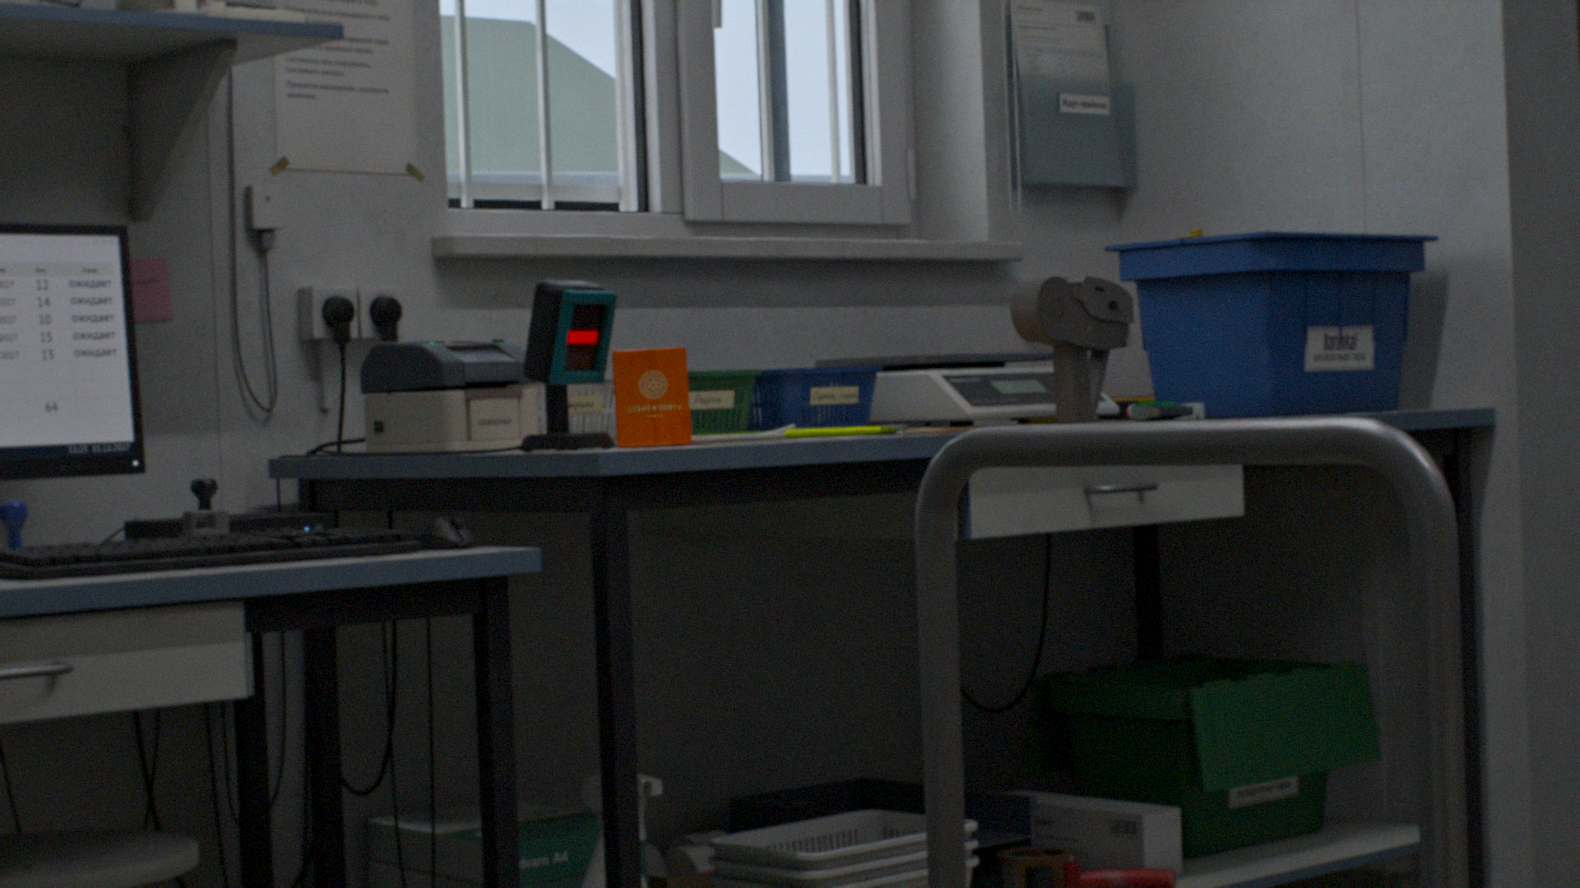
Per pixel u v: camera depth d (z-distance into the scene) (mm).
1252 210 4224
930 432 3285
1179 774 3777
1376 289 3845
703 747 3850
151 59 3232
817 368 3622
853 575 4043
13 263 2983
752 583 3915
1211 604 4316
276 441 3409
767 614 3932
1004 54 4227
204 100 3157
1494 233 3891
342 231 3477
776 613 3943
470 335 3604
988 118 4245
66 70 3230
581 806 3709
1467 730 3885
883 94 4274
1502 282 3884
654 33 4007
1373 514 4068
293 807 3416
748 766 3904
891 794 3892
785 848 3366
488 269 3624
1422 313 3991
